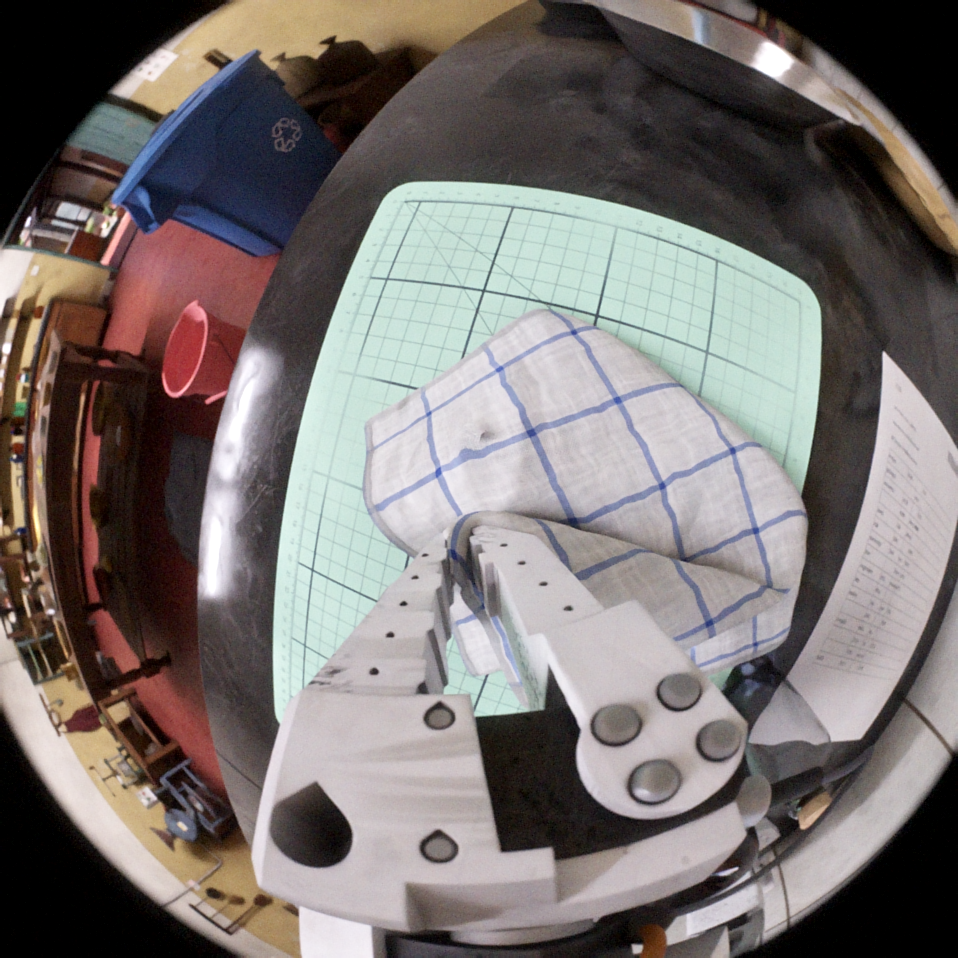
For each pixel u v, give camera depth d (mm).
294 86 691
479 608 119
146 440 1402
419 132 159
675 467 119
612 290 142
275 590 187
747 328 130
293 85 682
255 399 185
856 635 119
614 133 136
